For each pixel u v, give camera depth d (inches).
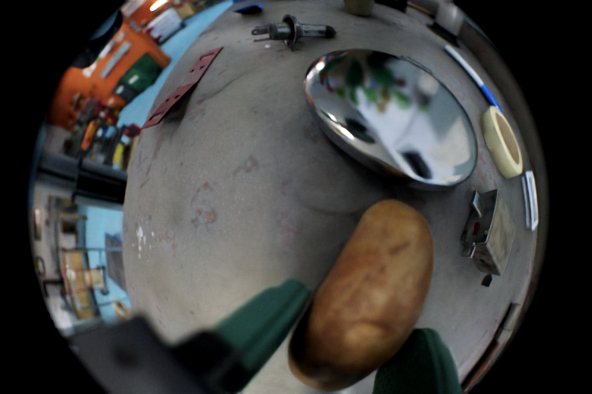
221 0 103.09
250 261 4.03
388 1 3.95
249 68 4.98
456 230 3.07
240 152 4.46
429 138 2.44
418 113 2.61
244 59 5.16
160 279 4.54
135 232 5.08
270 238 4.01
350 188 3.82
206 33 6.91
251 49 5.24
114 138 37.44
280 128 4.33
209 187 4.51
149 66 55.42
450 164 2.26
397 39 4.08
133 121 63.97
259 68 4.88
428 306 2.97
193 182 4.65
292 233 3.93
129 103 73.96
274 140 4.32
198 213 4.48
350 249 2.41
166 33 83.50
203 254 4.30
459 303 2.65
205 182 4.56
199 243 4.36
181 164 4.87
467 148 2.22
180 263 4.42
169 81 6.24
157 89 63.26
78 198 8.81
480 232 2.22
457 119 2.41
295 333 2.15
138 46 37.22
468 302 2.52
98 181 12.07
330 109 2.99
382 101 2.81
